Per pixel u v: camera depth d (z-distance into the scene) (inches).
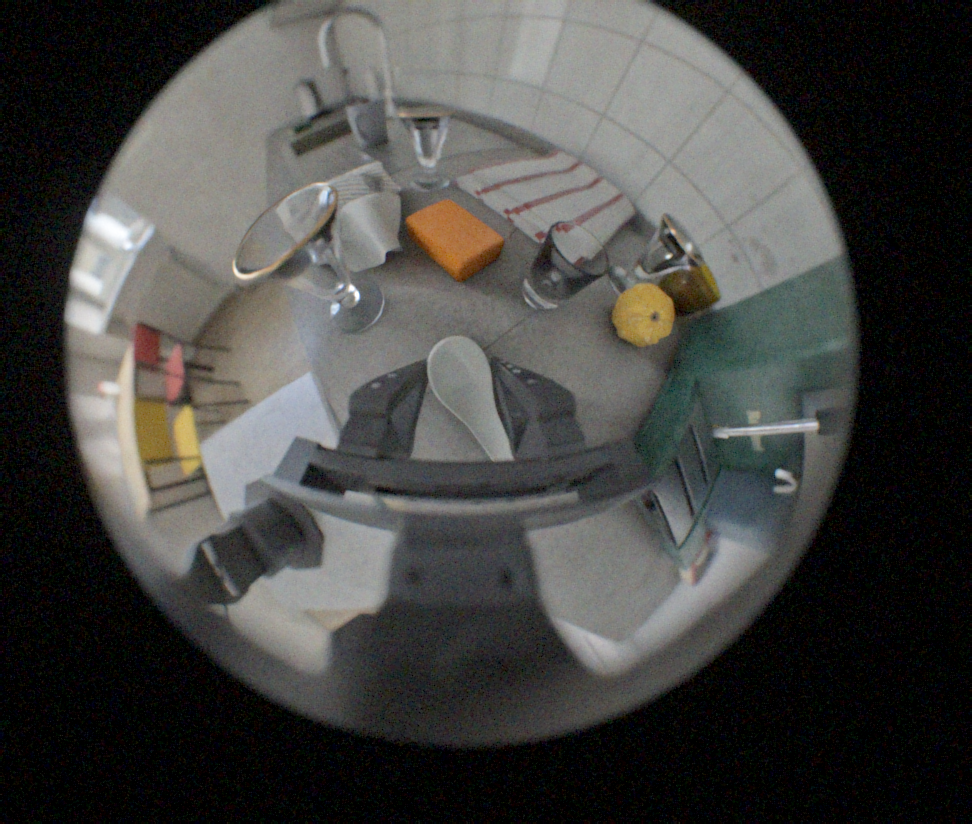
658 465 3.79
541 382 3.42
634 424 6.02
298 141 12.03
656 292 4.38
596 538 4.72
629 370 6.58
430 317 6.39
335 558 6.89
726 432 1.98
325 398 10.12
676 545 2.98
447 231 5.93
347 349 5.90
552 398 2.81
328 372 5.66
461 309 6.55
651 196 7.13
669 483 3.75
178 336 25.10
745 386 2.60
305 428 9.03
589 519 4.97
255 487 7.06
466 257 5.69
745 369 2.54
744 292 4.39
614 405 6.15
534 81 5.73
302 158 9.53
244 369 36.47
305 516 7.24
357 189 5.23
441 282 6.75
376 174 5.36
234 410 33.12
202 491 19.54
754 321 2.56
